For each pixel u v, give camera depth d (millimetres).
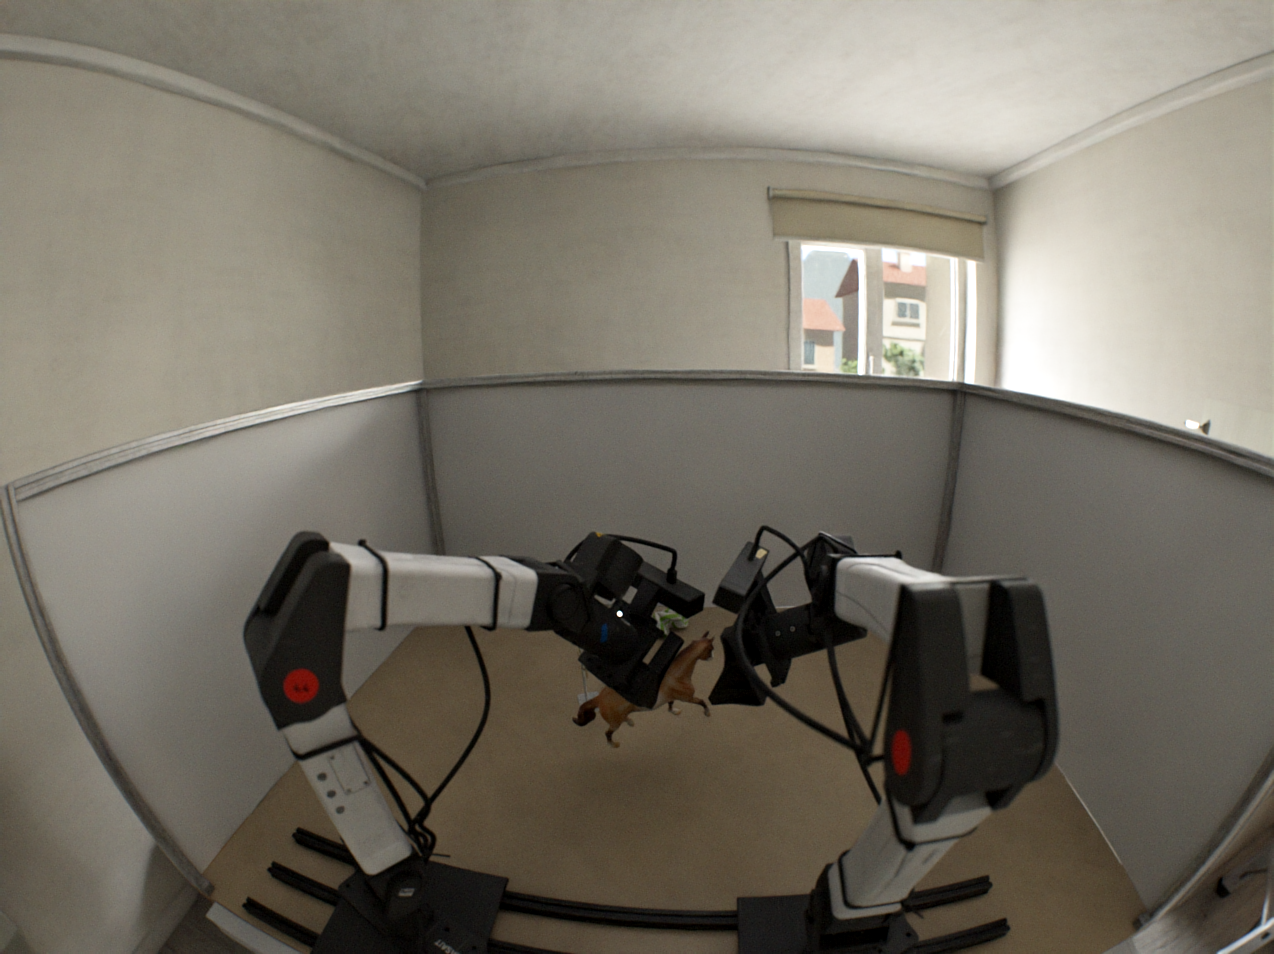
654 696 629
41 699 510
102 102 444
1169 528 415
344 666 821
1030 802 527
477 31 1042
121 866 575
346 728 319
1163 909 227
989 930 343
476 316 2555
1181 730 335
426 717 801
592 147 2141
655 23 1093
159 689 397
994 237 2130
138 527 394
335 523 822
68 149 412
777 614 559
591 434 1124
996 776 198
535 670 965
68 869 374
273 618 299
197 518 497
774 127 1863
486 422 1135
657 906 472
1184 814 279
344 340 1940
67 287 589
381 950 346
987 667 251
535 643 1063
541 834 579
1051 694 206
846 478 1104
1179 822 282
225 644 532
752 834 576
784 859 530
